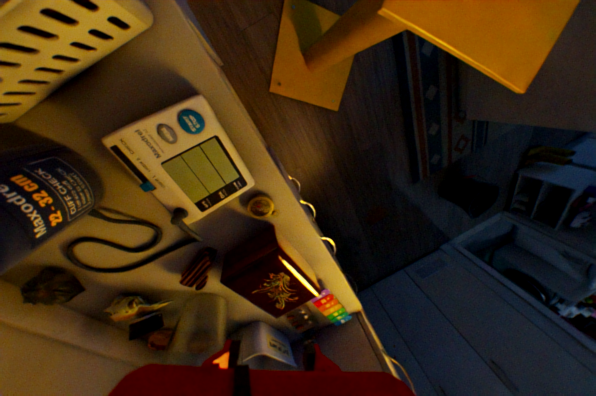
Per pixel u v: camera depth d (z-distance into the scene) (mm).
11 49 121
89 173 226
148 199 274
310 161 1259
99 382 328
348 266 1935
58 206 183
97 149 229
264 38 886
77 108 205
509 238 2497
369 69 1058
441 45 241
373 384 123
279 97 1028
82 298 335
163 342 428
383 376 131
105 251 299
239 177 253
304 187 1349
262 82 975
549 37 263
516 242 2373
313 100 1064
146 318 351
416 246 2043
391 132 1288
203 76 218
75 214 206
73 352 319
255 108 1028
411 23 217
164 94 218
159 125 192
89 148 226
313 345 173
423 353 1550
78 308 344
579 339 1191
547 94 821
